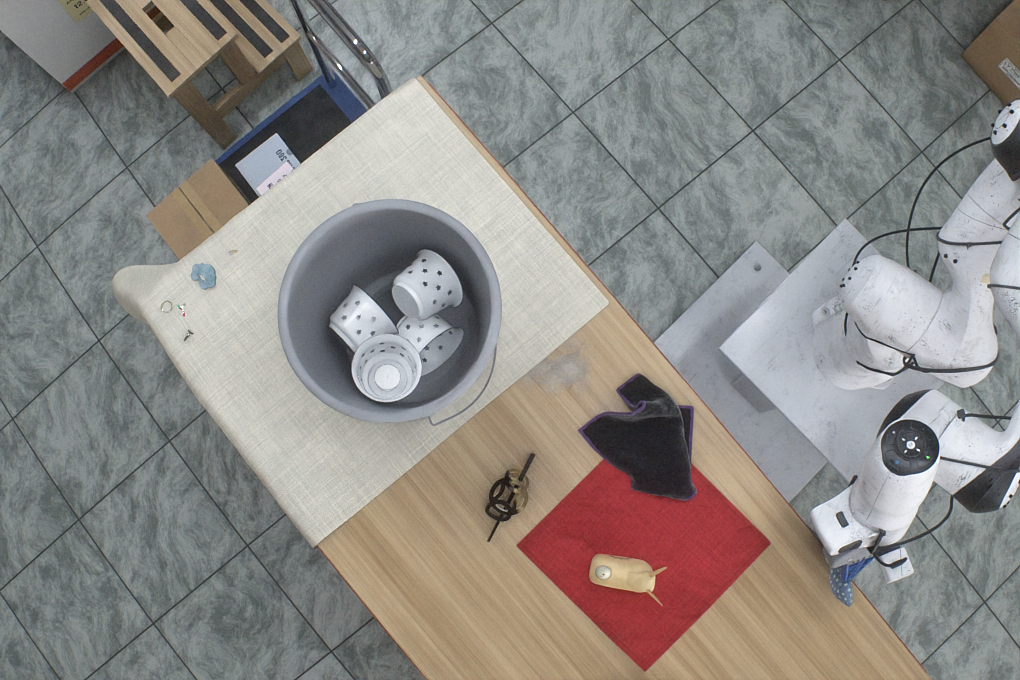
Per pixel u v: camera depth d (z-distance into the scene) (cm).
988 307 130.4
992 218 124.2
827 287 172.4
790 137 253.8
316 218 156.6
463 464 150.9
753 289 246.5
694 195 251.5
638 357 153.3
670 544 148.8
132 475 240.9
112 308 247.5
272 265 155.5
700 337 244.7
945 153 253.3
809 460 240.0
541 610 147.5
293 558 237.9
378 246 143.5
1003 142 113.5
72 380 244.6
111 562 237.5
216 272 155.3
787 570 148.2
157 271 162.3
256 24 235.9
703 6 259.5
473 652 146.5
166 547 238.2
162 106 255.9
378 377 144.1
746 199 251.3
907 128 254.3
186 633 234.9
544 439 151.4
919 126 254.4
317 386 126.0
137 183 252.6
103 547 238.1
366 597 147.8
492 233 156.2
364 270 149.0
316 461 150.8
